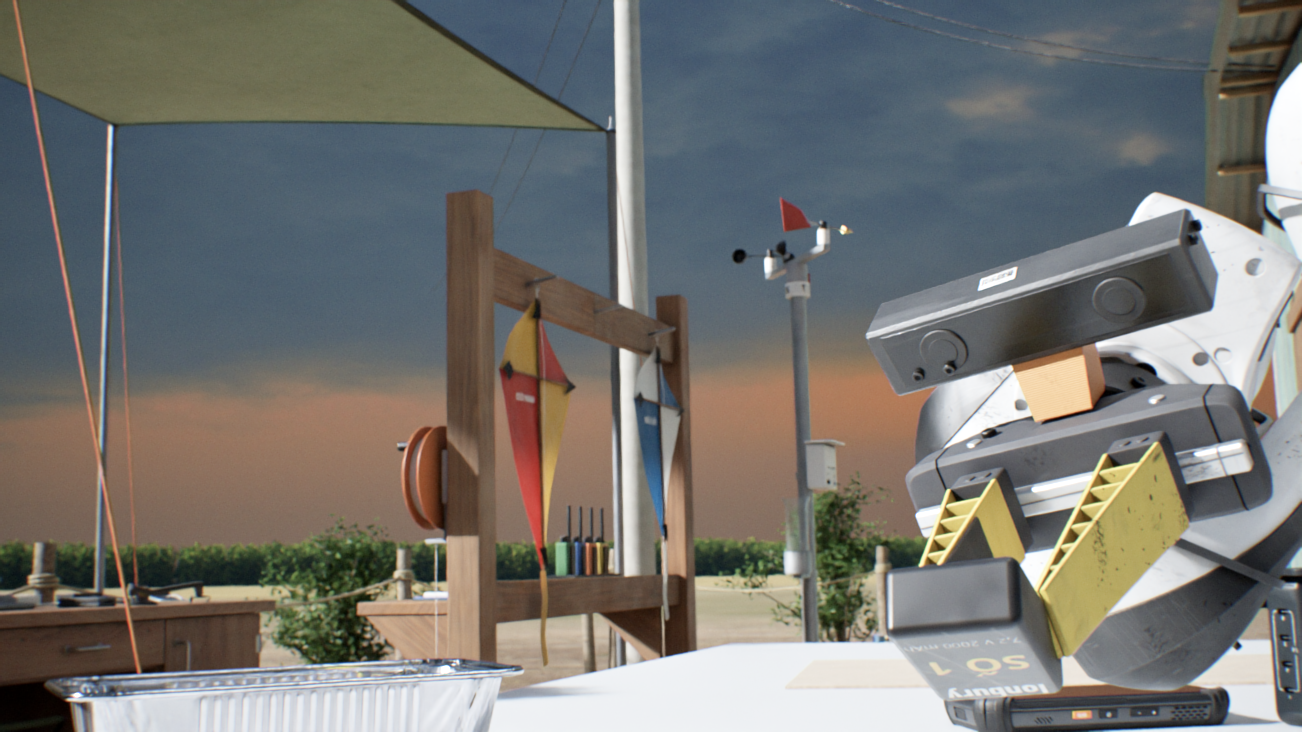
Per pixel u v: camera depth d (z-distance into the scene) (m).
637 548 8.638
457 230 2.869
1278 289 0.525
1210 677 1.199
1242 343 0.538
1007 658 0.392
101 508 4.703
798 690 1.209
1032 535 0.526
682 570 3.931
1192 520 0.495
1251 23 5.580
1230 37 5.810
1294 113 0.666
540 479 3.038
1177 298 0.488
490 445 2.838
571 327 3.362
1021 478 0.521
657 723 0.985
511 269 3.038
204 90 4.105
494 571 2.815
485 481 2.806
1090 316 0.504
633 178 8.976
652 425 3.756
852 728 0.927
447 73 3.736
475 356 2.819
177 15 3.365
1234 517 0.659
